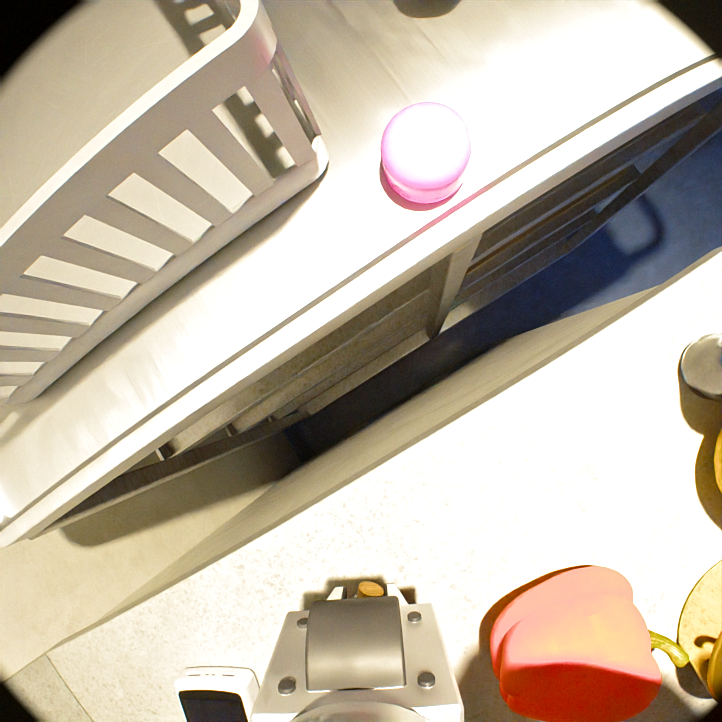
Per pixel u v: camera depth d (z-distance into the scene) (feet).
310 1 0.731
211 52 0.385
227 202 0.754
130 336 0.799
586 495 0.784
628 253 3.471
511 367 1.221
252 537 0.934
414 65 0.709
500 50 0.687
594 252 3.513
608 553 0.781
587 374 0.778
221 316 0.771
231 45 0.383
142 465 1.870
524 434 0.798
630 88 0.657
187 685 0.847
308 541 0.863
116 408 0.808
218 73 0.406
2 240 0.427
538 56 0.678
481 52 0.692
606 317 1.006
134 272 0.656
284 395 2.192
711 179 3.334
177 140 0.765
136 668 0.937
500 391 0.821
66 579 1.227
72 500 0.806
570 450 0.787
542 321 3.593
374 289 0.692
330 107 0.732
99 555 1.397
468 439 0.813
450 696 0.400
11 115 0.827
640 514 0.770
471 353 3.684
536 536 0.800
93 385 0.815
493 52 0.689
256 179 0.626
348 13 0.722
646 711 0.773
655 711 0.770
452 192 0.696
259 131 0.742
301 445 3.794
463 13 0.693
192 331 0.780
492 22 0.687
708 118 1.272
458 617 0.825
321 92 0.734
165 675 0.925
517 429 0.799
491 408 0.805
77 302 0.630
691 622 0.718
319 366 2.161
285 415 2.727
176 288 0.783
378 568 0.845
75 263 0.547
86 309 0.802
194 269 0.776
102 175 0.438
